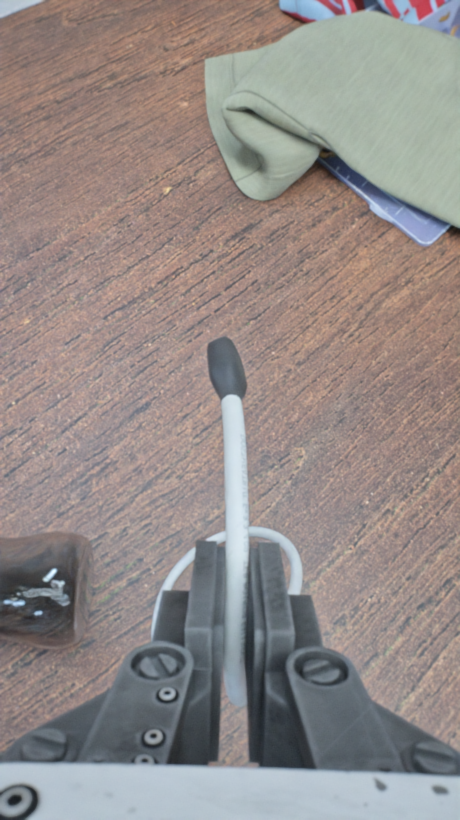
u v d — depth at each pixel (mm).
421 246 468
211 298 436
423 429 410
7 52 512
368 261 459
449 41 479
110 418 396
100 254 443
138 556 364
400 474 396
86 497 375
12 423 389
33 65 509
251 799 69
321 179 486
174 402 403
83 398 400
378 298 447
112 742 87
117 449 388
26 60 510
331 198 479
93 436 390
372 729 91
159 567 363
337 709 95
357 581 368
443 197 458
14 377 401
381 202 481
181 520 374
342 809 68
